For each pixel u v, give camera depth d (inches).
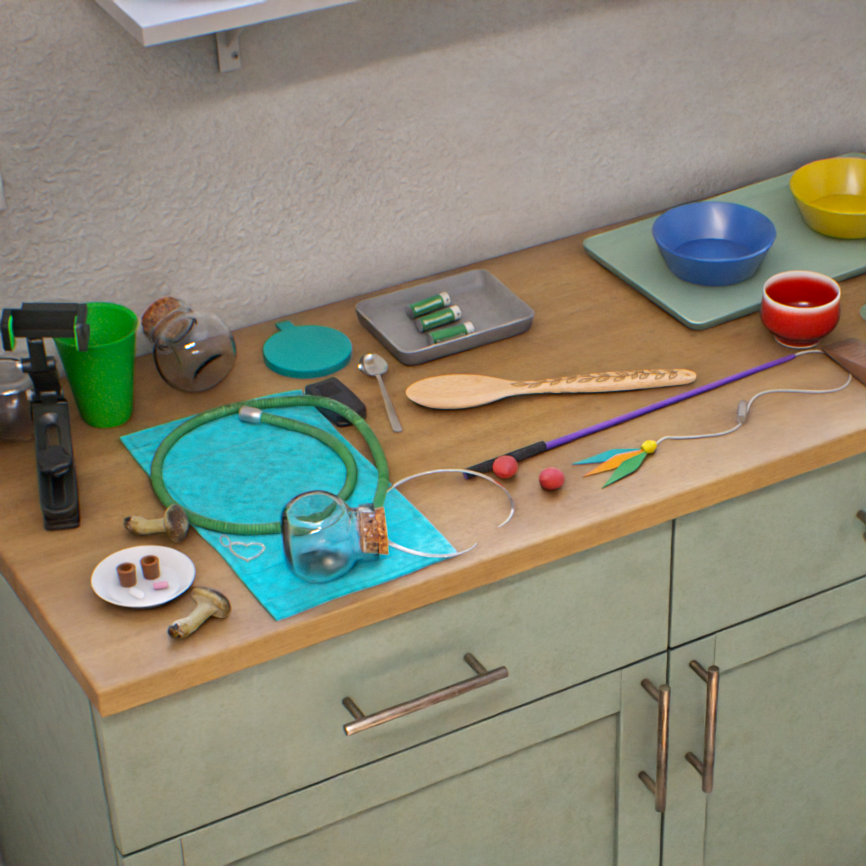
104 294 89.72
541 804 91.89
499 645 84.99
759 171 104.42
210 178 89.37
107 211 87.80
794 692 96.71
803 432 88.04
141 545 81.72
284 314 94.74
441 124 93.71
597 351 92.64
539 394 90.01
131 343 85.79
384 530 79.24
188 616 77.48
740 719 95.76
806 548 91.38
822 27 101.74
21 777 92.22
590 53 95.75
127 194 87.85
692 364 91.92
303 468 85.44
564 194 99.11
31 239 86.76
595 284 96.94
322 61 89.17
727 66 100.05
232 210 90.69
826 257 98.73
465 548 81.80
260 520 82.75
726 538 88.47
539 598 84.74
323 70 89.41
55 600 79.11
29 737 87.97
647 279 97.09
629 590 87.15
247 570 80.35
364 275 95.81
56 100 84.23
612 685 89.70
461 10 91.26
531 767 90.30
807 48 101.94
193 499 83.75
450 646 83.64
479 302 95.41
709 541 88.04
